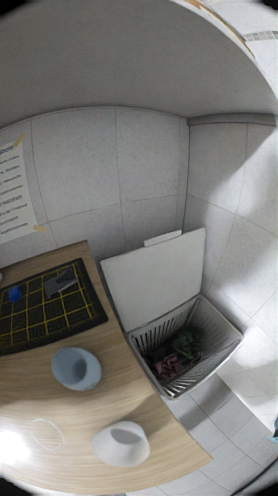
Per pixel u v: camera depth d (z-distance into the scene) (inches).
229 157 13.07
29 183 11.13
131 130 13.38
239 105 6.49
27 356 5.47
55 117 8.51
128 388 5.10
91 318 8.98
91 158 13.39
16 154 8.45
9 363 4.35
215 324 22.35
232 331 18.42
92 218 17.46
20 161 9.17
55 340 7.08
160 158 17.25
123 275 15.65
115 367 6.22
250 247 14.66
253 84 2.65
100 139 12.55
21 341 6.19
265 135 7.53
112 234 20.19
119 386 5.17
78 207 15.78
